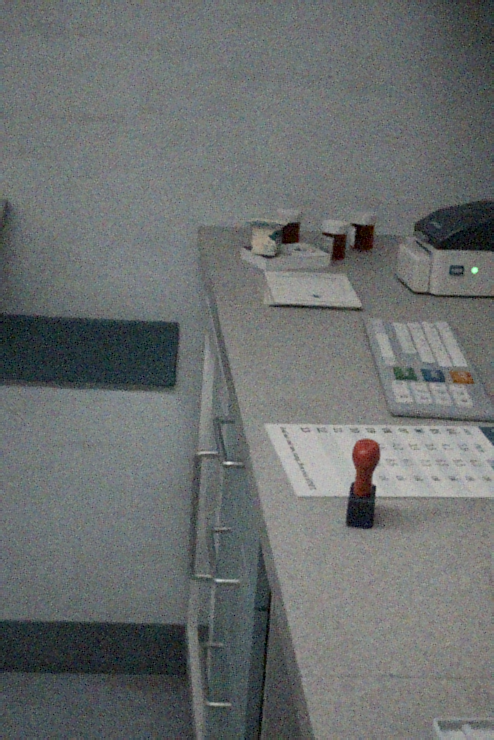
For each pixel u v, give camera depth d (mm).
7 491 2848
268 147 2687
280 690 1776
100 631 2947
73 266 2725
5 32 2589
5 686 2906
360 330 2146
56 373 2765
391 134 2698
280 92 2659
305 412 1799
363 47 2647
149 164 2679
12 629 2930
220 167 2691
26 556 2892
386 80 2668
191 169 2688
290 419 1772
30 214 2689
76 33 2599
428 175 2727
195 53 2626
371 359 2019
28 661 2954
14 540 2879
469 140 2713
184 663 2983
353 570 1394
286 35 2629
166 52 2622
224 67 2638
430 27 2646
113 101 2640
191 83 2642
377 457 1474
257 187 2708
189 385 2812
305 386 1892
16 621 2926
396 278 2446
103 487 2861
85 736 2759
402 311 2258
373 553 1432
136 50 2616
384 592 1355
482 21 2650
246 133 2676
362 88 2669
